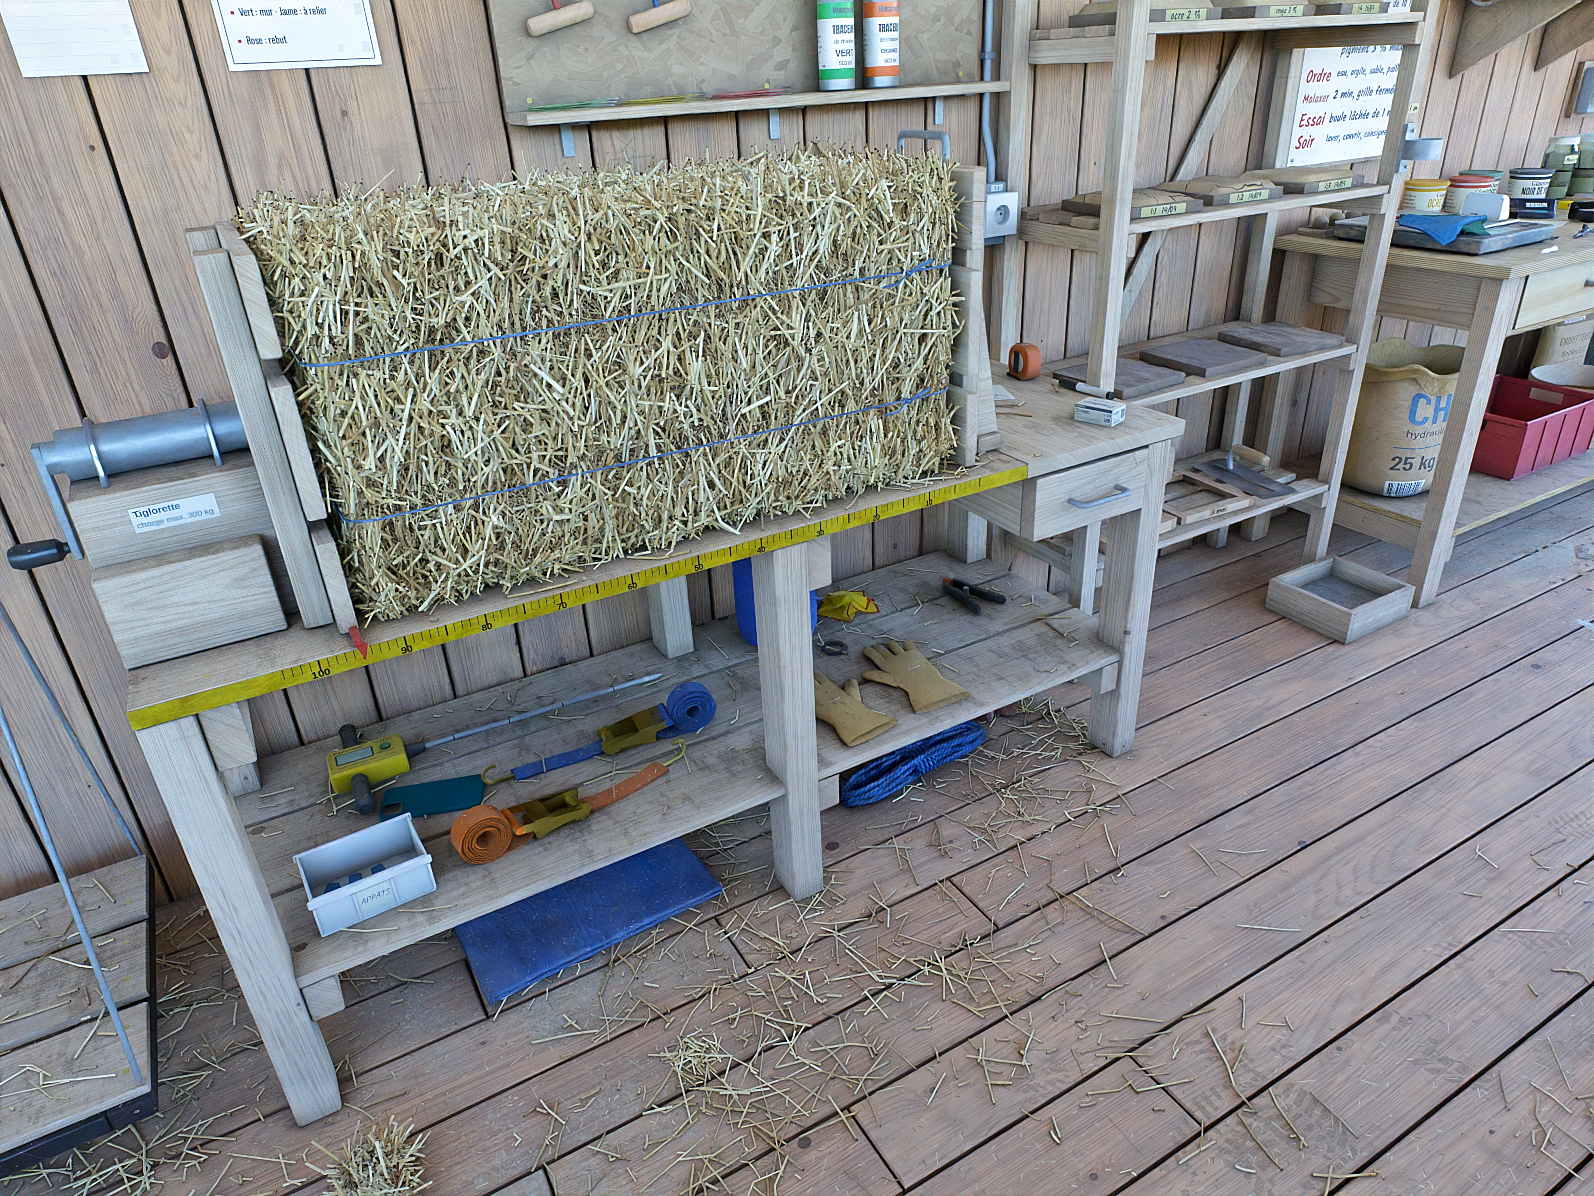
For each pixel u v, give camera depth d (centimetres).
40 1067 133.9
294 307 112.0
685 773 175.4
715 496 146.8
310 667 122.6
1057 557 240.1
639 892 182.8
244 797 175.0
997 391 206.1
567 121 161.7
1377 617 254.2
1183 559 296.5
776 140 193.2
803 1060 153.2
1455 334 333.7
